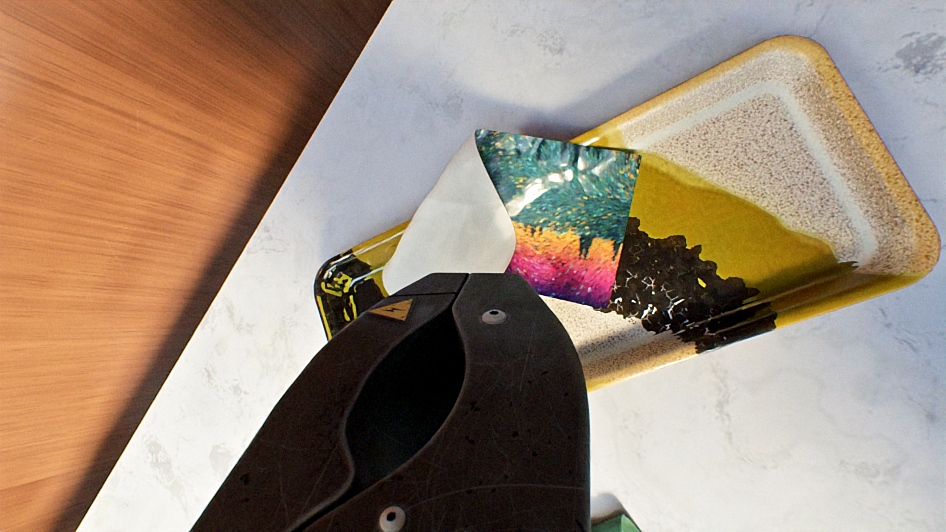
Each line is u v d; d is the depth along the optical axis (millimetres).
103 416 429
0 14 229
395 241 209
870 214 158
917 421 156
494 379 94
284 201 251
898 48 167
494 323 112
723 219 175
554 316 115
